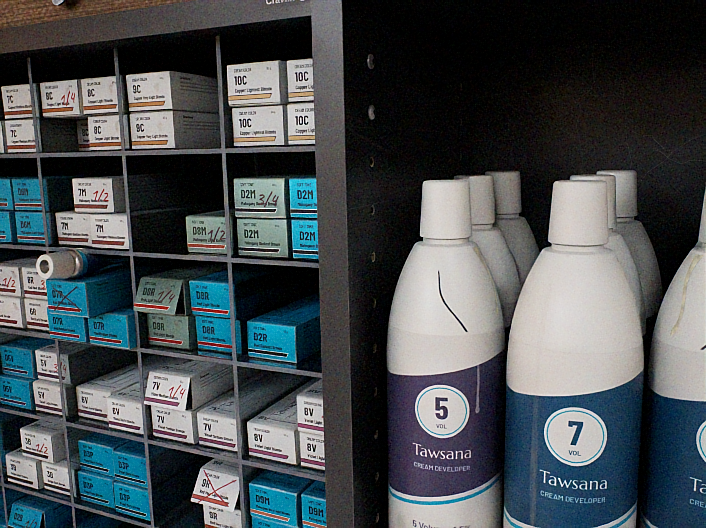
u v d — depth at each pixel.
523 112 0.636
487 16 0.472
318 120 0.405
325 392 0.435
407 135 0.494
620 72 0.595
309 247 0.527
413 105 0.503
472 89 0.649
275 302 0.628
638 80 0.590
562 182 0.384
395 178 0.477
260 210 0.539
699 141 0.577
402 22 0.473
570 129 0.621
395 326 0.432
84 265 0.600
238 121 0.538
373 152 0.439
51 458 0.706
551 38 0.574
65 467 0.700
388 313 0.479
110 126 0.601
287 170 0.759
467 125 0.639
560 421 0.378
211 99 0.609
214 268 0.644
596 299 0.370
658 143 0.591
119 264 0.681
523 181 0.647
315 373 0.535
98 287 0.601
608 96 0.602
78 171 0.899
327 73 0.398
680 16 0.488
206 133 0.605
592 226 0.378
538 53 0.622
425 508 0.431
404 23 0.477
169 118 0.566
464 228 0.423
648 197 0.601
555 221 0.389
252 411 0.605
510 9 0.450
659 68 0.581
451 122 0.592
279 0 0.464
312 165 0.744
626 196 0.523
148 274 0.661
